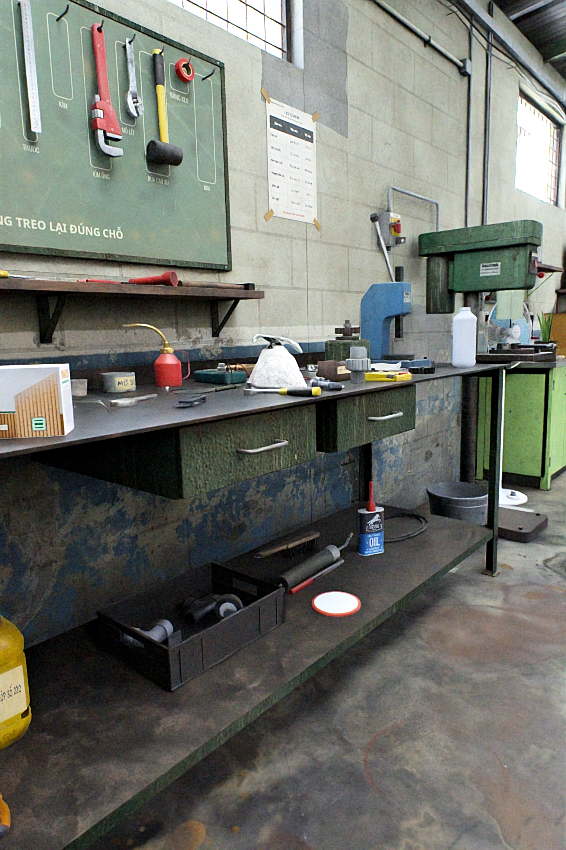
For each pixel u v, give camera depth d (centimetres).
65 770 111.8
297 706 159.7
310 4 226.0
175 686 134.3
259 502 227.6
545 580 234.1
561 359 364.4
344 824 121.5
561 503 332.9
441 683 168.5
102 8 158.5
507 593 223.6
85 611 172.1
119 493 177.8
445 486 284.8
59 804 103.7
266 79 211.1
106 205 164.7
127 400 124.6
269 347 160.2
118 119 165.3
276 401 128.8
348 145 252.7
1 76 140.4
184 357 192.8
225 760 140.3
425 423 331.3
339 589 186.1
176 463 108.5
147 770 111.3
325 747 143.9
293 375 153.3
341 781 133.0
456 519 260.7
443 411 348.1
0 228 143.2
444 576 240.0
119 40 163.5
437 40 304.8
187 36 182.8
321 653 149.8
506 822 121.0
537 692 163.3
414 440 322.7
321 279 246.0
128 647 143.4
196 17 184.9
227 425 115.4
